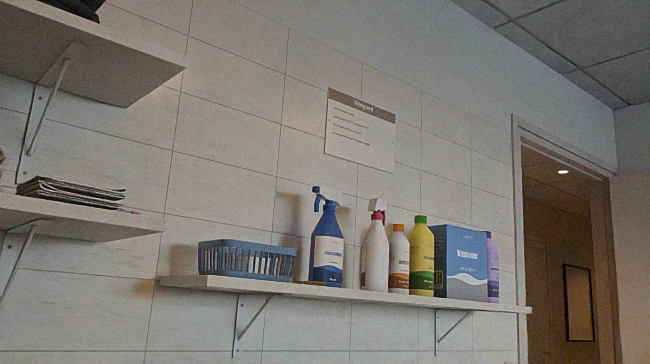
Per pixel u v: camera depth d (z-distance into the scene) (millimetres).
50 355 1014
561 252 5658
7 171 1013
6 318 976
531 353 4976
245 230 1338
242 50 1415
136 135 1189
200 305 1229
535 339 5059
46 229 947
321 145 1549
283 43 1513
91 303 1075
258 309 1328
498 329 1996
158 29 1264
